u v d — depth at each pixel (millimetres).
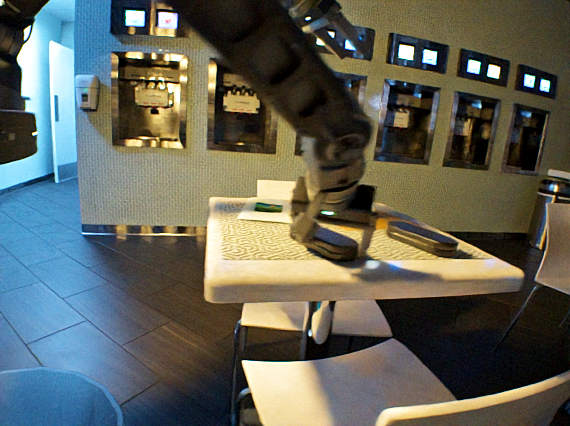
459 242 707
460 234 3499
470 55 2912
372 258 572
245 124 3047
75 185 4823
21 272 1985
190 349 1450
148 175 2758
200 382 1260
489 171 3345
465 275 533
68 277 1994
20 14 549
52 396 808
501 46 2971
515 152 3662
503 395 233
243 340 1449
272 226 719
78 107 2446
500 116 3186
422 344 1602
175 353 1414
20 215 3157
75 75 2432
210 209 841
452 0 2764
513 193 3487
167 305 1792
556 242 1346
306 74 253
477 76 2984
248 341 1541
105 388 867
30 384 834
